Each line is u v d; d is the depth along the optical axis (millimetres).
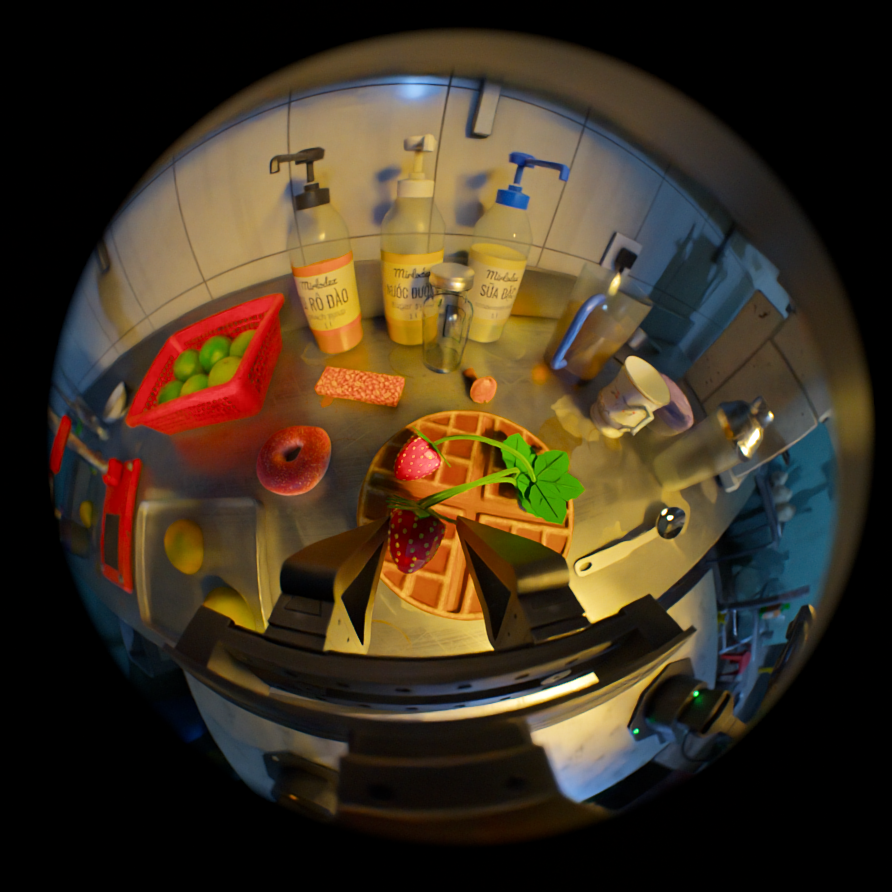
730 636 666
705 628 242
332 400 287
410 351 348
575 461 293
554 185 216
